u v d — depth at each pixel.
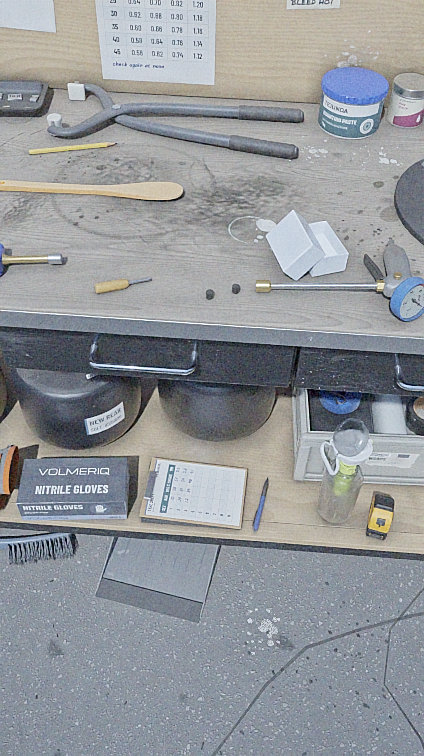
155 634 1.495
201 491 1.484
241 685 1.429
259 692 1.420
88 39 1.241
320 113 1.229
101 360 1.047
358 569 1.604
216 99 1.304
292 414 1.648
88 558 1.608
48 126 1.226
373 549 1.435
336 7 1.169
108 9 1.199
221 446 1.582
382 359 0.999
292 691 1.423
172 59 1.256
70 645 1.475
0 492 1.413
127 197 1.083
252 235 1.032
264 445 1.586
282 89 1.284
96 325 0.931
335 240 0.984
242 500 1.472
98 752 1.341
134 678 1.433
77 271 0.969
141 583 1.566
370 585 1.579
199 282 0.959
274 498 1.494
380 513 1.398
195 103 1.292
